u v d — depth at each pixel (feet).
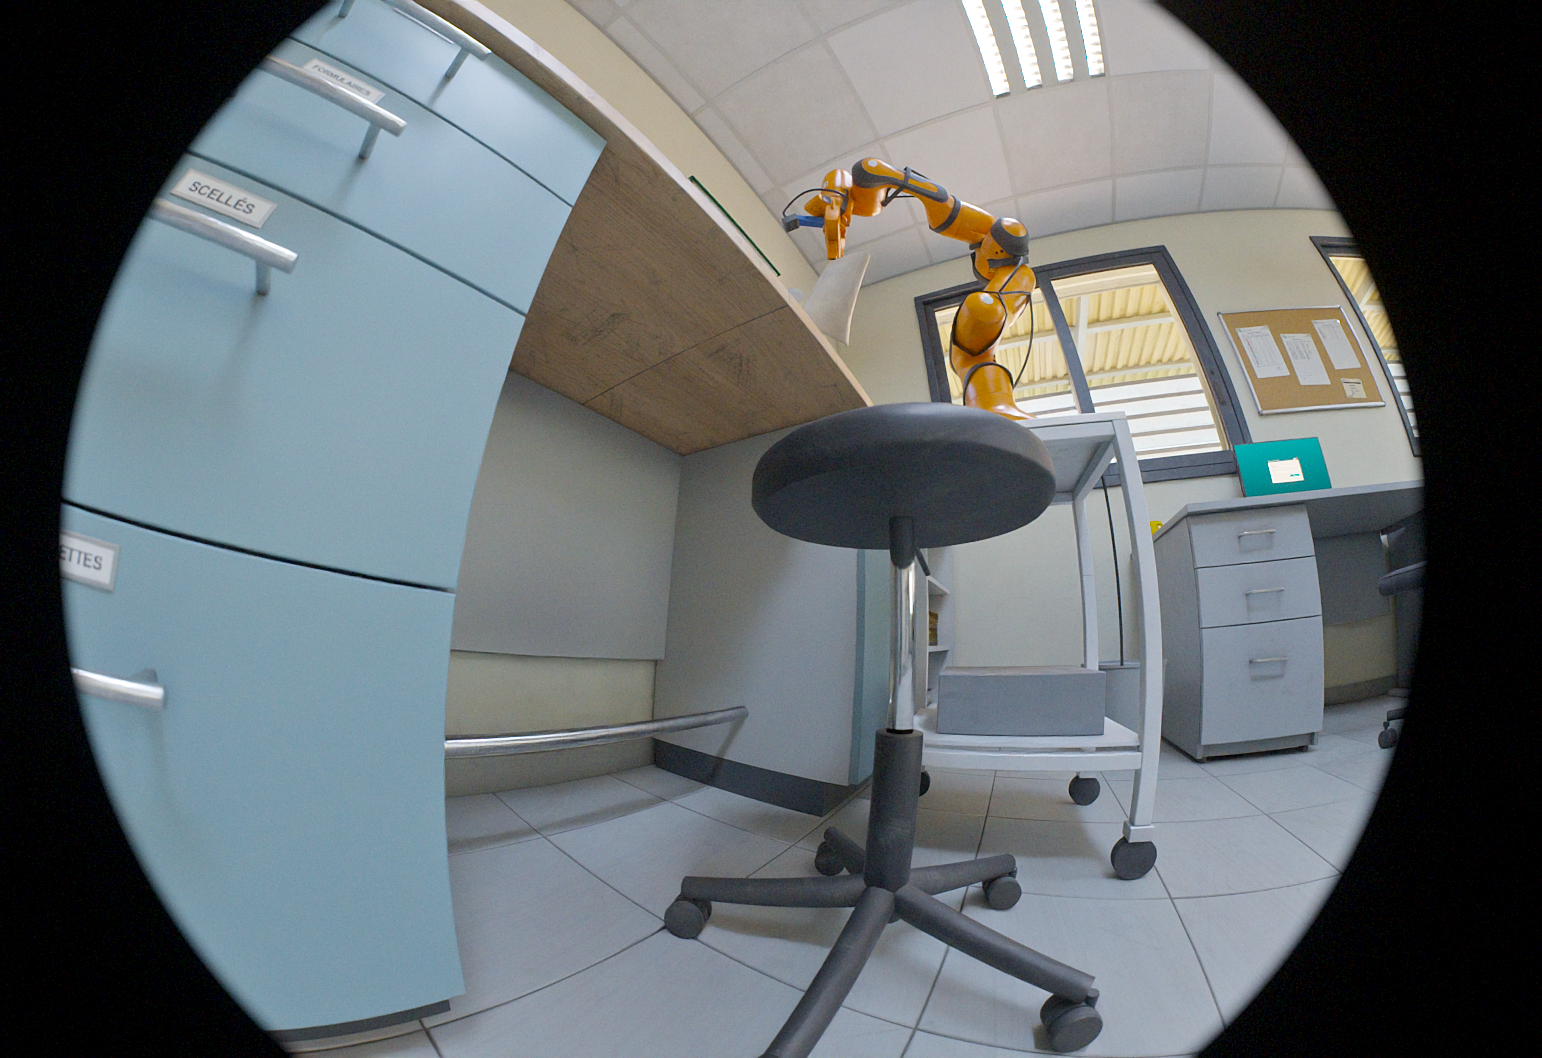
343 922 0.414
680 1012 0.831
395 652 0.640
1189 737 2.475
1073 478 2.466
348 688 0.555
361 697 0.572
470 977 0.778
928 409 0.964
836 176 2.925
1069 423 1.831
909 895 1.053
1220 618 2.362
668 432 3.544
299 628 0.497
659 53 3.647
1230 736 2.069
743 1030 0.771
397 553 0.663
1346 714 1.743
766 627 3.070
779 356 2.461
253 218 0.351
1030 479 0.996
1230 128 2.127
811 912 1.420
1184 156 3.127
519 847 1.700
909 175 2.620
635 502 3.495
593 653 3.014
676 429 3.485
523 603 2.597
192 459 0.345
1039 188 4.991
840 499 1.284
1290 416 3.120
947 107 4.074
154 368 0.261
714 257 1.725
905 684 1.275
